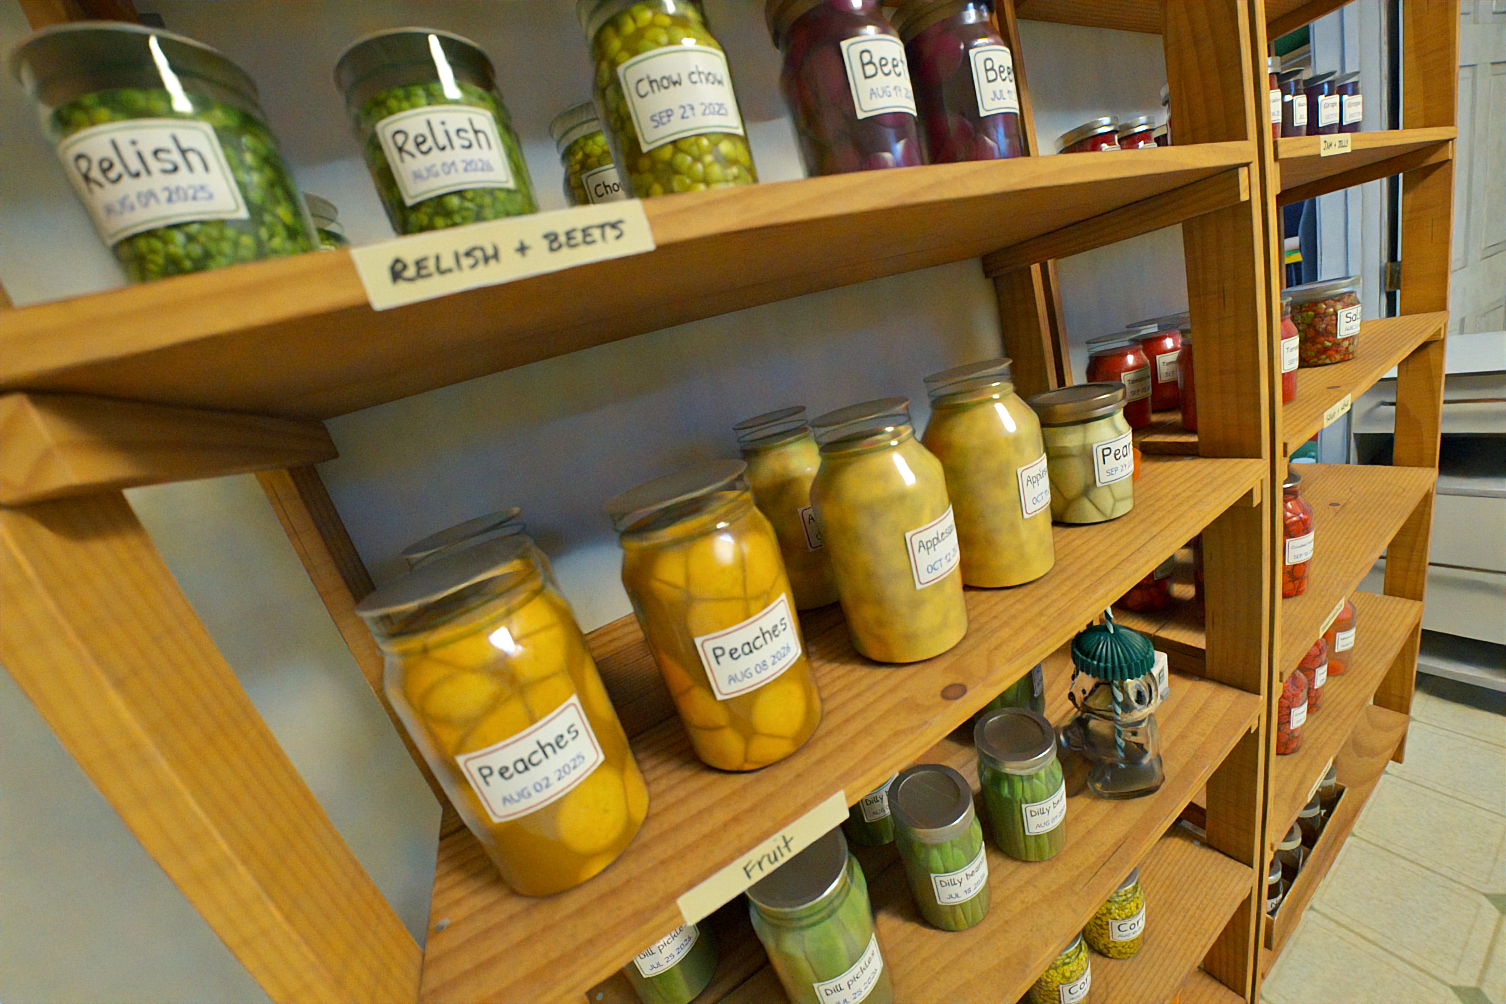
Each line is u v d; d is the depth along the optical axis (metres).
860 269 0.470
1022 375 0.715
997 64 0.329
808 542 0.455
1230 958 0.742
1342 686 0.876
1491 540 1.045
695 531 0.269
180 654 0.177
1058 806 0.468
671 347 0.510
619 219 0.194
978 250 0.587
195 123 0.168
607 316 0.332
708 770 0.319
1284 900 0.781
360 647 0.364
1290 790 0.741
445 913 0.263
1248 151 0.420
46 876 0.337
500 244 0.177
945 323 0.670
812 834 0.273
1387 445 1.338
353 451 0.400
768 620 0.288
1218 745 0.542
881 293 0.618
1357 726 1.089
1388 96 1.381
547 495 0.473
